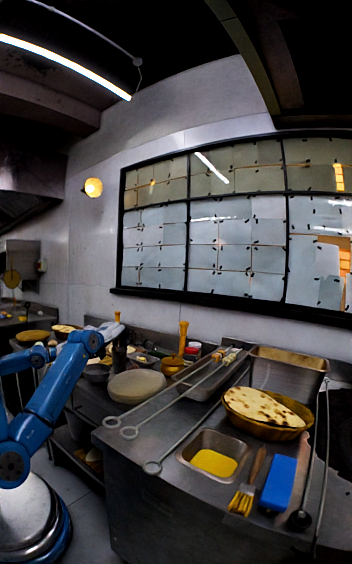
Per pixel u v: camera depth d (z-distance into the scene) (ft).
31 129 5.790
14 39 1.479
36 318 7.503
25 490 2.941
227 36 2.099
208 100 3.340
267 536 0.896
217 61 2.877
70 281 7.101
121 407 2.632
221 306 3.943
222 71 2.914
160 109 4.093
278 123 2.538
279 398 2.146
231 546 1.167
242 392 2.221
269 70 1.754
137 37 2.436
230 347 3.734
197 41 2.412
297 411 1.922
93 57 3.002
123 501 1.953
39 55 2.643
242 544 1.106
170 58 3.048
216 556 1.261
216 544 1.257
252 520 0.985
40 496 2.889
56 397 1.829
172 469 1.500
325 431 1.697
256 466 1.377
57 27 1.929
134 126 4.656
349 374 2.604
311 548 0.656
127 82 3.986
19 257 7.694
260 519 0.978
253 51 1.268
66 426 4.792
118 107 4.872
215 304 4.011
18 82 3.258
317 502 0.974
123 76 3.747
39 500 2.806
